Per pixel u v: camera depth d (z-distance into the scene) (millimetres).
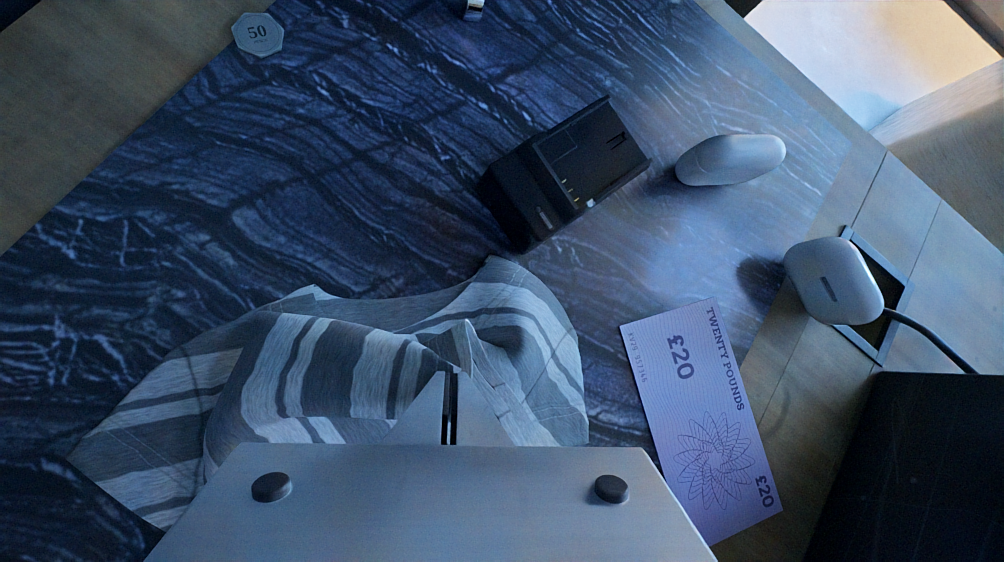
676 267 302
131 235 228
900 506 267
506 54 294
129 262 226
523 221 241
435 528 73
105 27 241
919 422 286
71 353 215
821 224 339
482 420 146
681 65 327
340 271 250
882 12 1761
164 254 231
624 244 295
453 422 152
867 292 280
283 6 264
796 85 353
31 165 224
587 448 98
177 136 240
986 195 1089
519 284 260
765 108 340
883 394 317
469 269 268
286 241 246
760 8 1610
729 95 333
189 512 74
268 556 66
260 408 198
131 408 216
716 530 280
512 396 243
